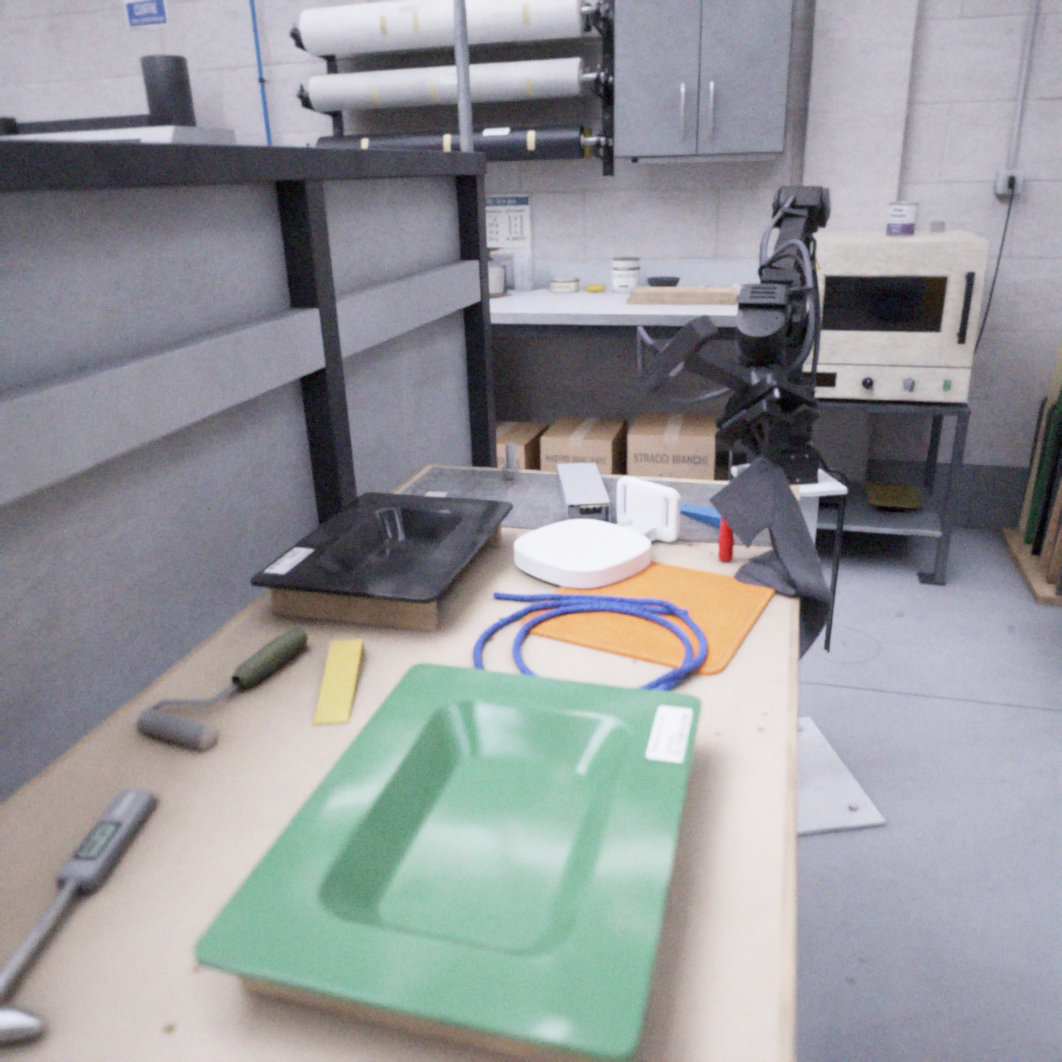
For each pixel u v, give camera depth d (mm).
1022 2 2788
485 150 3123
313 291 1182
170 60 3311
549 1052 488
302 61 3461
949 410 2762
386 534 1164
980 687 2387
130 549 932
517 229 3472
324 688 850
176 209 961
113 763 761
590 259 3451
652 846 576
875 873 1774
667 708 723
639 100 2931
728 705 817
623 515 1217
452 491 1385
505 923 564
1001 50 2850
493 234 3504
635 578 1068
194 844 665
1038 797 1968
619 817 603
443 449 1782
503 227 3483
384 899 586
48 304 804
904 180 3062
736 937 570
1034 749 2129
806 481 1738
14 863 651
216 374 986
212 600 1077
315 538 1089
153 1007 533
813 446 1804
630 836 586
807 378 1684
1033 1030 1438
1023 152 2937
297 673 893
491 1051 500
